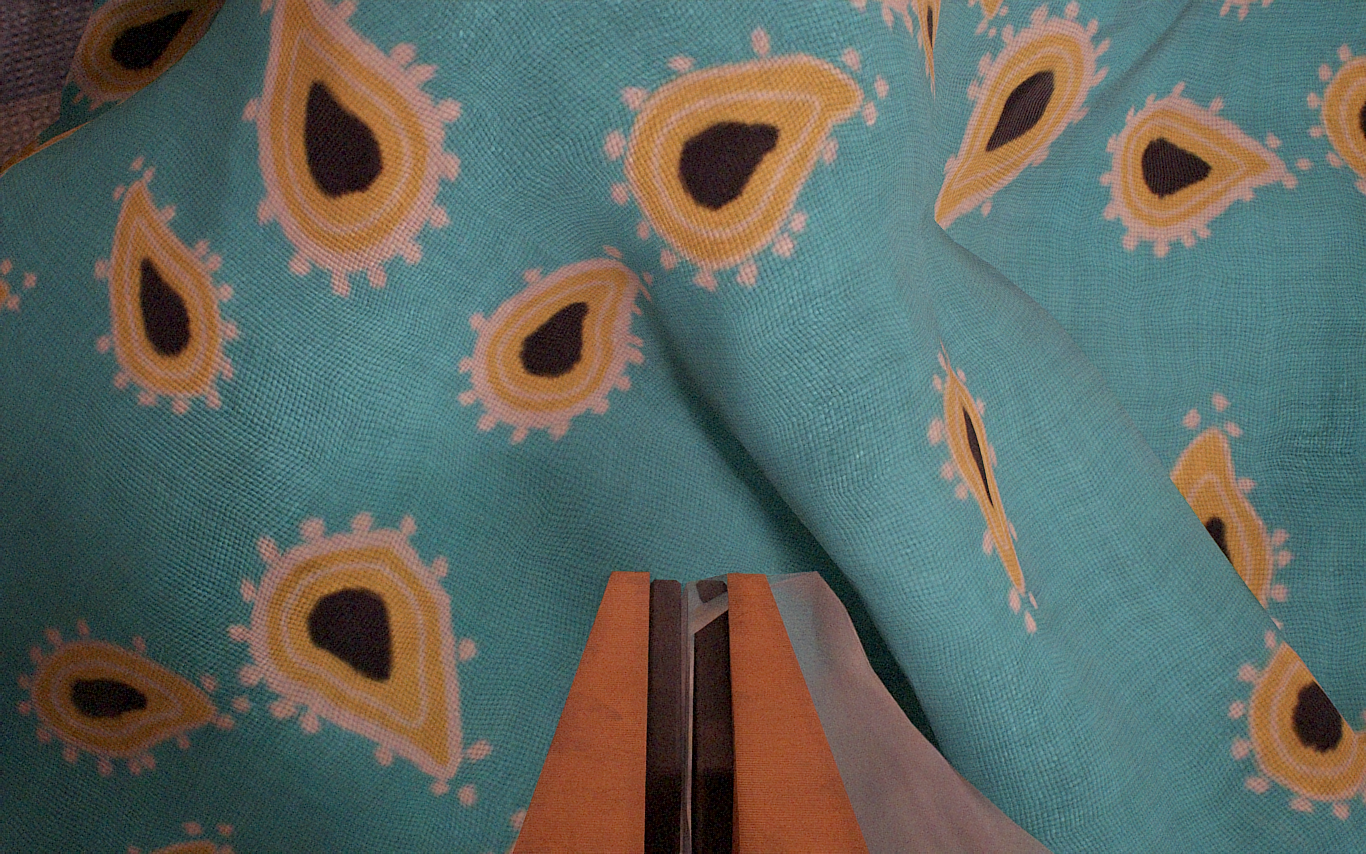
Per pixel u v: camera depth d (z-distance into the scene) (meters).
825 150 0.305
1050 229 0.375
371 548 0.321
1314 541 0.390
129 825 0.335
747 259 0.303
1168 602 0.334
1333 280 0.390
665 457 0.332
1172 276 0.384
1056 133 0.366
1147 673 0.333
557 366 0.322
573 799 0.207
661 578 0.336
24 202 0.328
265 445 0.316
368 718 0.327
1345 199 0.393
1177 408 0.385
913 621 0.314
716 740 0.223
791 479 0.311
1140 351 0.383
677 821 0.220
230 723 0.326
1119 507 0.333
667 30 0.302
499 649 0.331
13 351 0.324
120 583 0.323
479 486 0.324
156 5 0.390
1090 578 0.332
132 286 0.317
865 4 0.308
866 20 0.308
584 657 0.232
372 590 0.323
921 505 0.311
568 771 0.212
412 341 0.314
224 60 0.317
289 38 0.311
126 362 0.318
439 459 0.321
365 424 0.316
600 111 0.301
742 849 0.200
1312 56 0.396
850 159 0.307
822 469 0.309
